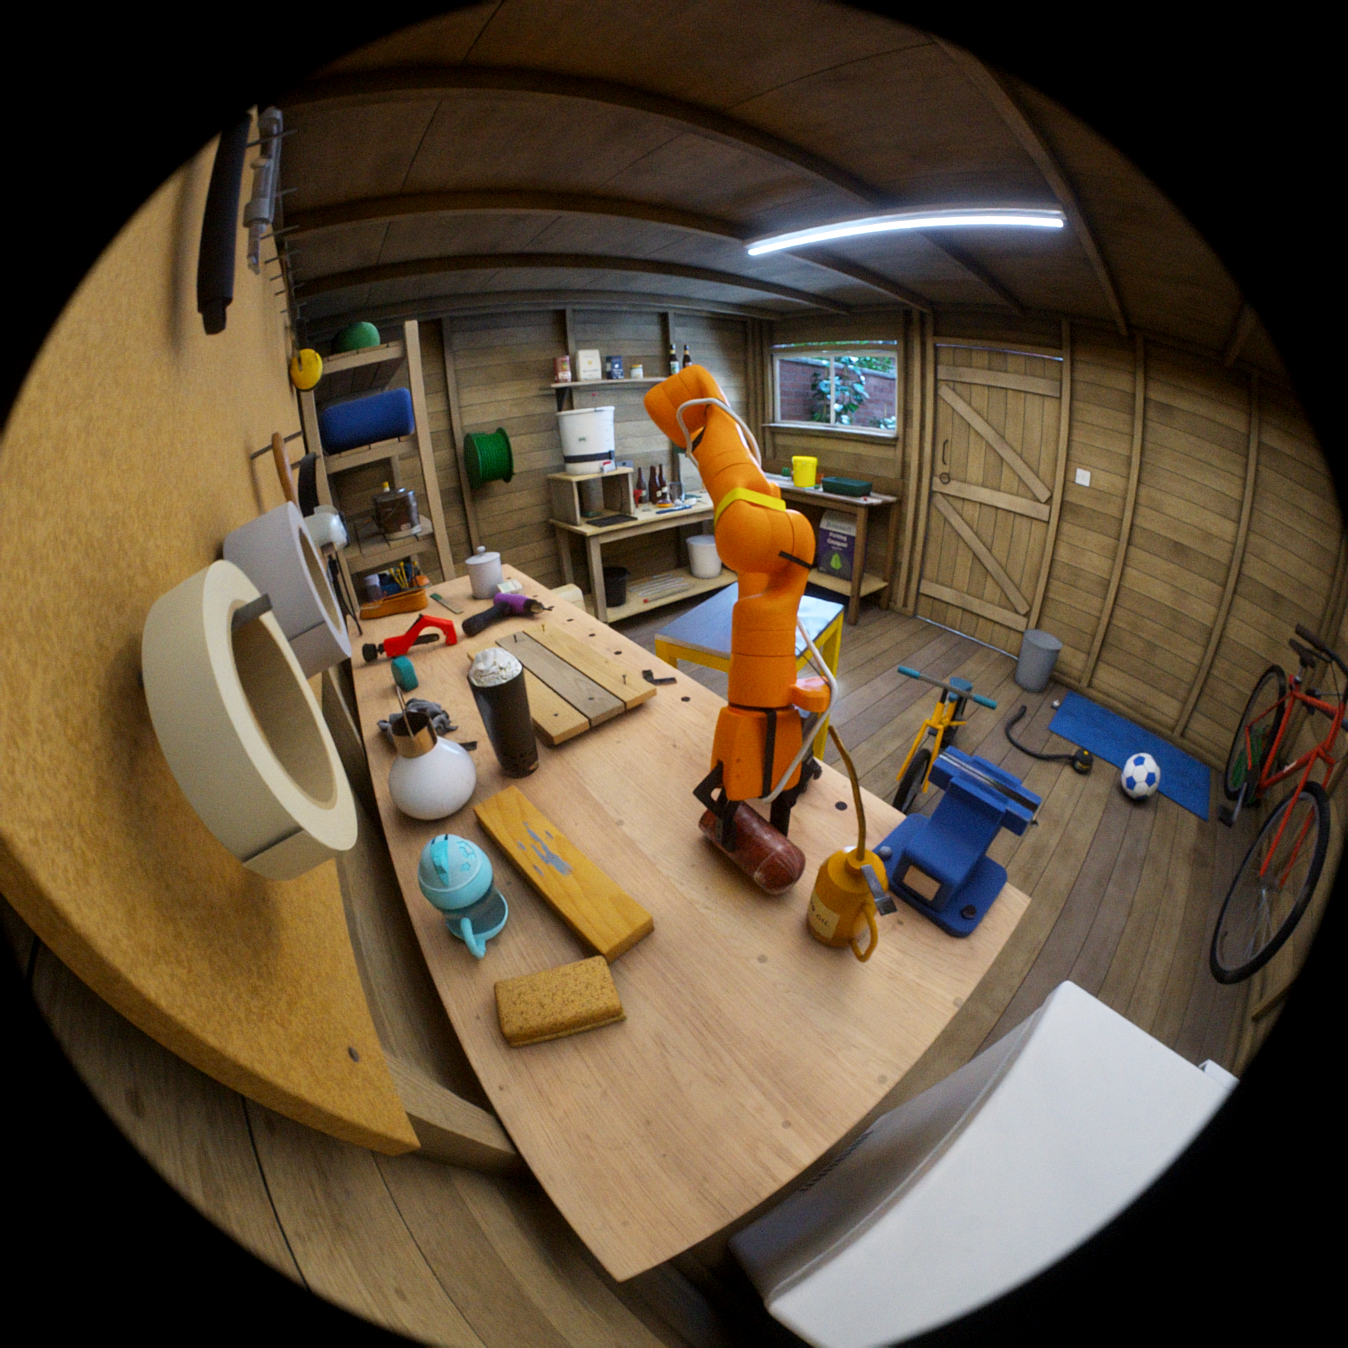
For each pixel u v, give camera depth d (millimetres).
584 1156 292
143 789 88
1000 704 2295
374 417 1400
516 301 2093
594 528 2787
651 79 441
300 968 146
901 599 3284
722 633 1123
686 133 679
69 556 62
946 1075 880
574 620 1254
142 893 68
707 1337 222
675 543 3867
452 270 1394
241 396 305
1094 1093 251
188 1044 58
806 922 500
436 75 294
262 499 380
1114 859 1320
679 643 1112
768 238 1300
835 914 440
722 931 506
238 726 95
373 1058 159
